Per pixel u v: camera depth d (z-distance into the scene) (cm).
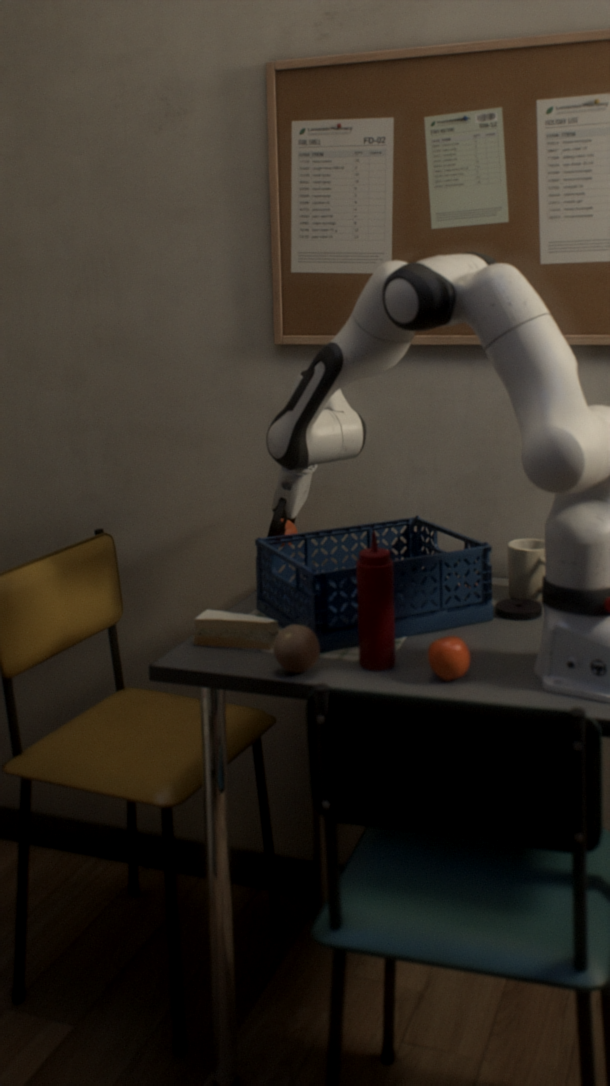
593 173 194.1
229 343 223.7
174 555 233.2
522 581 192.3
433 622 177.8
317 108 210.9
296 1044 186.2
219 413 226.1
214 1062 176.0
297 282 215.9
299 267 215.4
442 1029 188.9
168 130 223.8
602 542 152.1
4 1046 187.4
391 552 202.5
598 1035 186.5
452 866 155.5
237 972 205.6
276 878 217.0
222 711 170.4
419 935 140.9
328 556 196.7
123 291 231.2
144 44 223.8
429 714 135.1
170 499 232.2
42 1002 198.5
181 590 233.4
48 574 203.7
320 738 138.1
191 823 238.3
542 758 131.8
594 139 193.5
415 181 205.6
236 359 223.5
